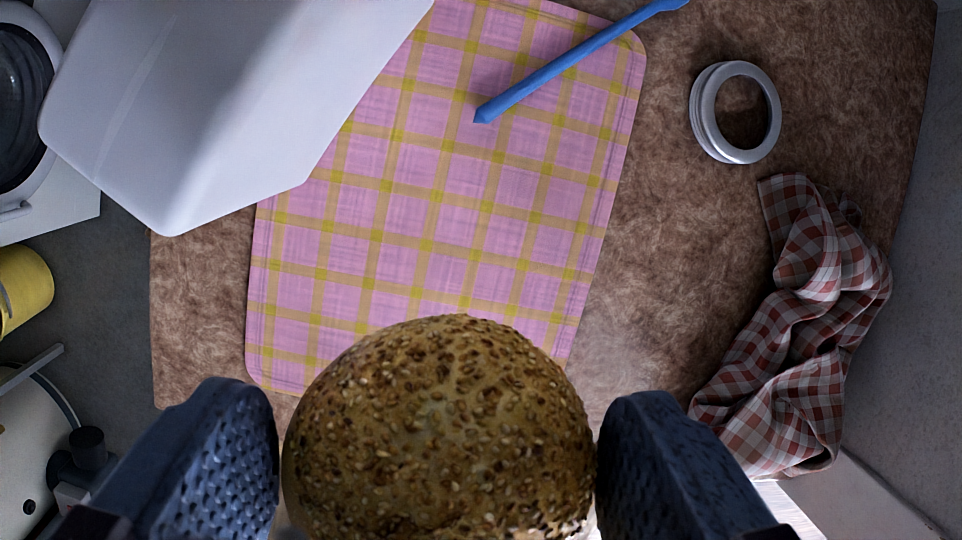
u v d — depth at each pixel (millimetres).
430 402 87
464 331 100
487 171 292
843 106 306
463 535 80
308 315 305
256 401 91
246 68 114
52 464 1012
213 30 109
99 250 1109
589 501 96
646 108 293
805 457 317
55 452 1049
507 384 91
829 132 311
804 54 291
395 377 90
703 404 350
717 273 333
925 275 320
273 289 297
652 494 74
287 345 309
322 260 296
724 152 289
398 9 194
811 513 378
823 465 316
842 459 362
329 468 84
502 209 299
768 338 325
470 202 296
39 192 791
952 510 241
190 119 115
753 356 345
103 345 1188
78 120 109
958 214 289
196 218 132
